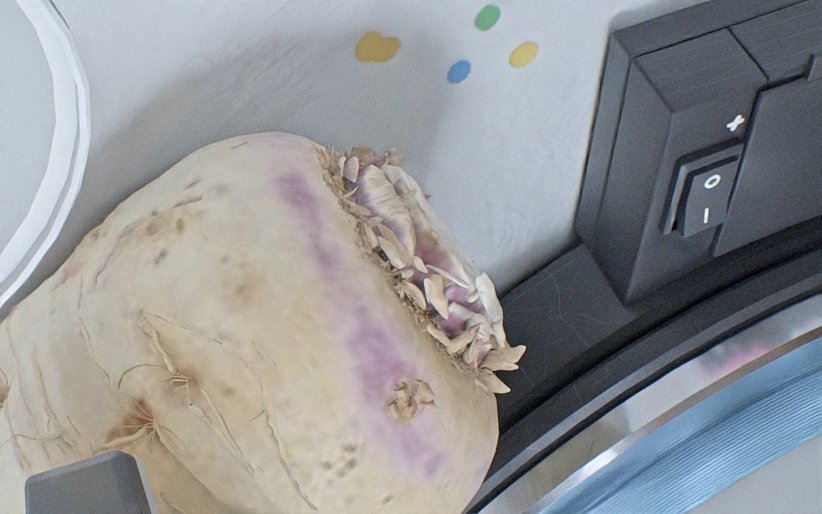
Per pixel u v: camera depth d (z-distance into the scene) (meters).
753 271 0.380
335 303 0.265
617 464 0.373
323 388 0.263
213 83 0.307
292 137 0.299
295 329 0.263
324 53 0.312
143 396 0.274
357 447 0.265
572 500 0.380
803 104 0.332
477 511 0.390
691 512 0.373
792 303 0.369
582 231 0.390
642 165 0.343
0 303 0.178
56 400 0.286
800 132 0.341
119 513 0.259
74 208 0.321
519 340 0.393
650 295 0.380
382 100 0.331
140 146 0.313
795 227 0.382
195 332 0.269
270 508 0.267
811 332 0.363
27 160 0.171
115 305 0.282
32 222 0.173
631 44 0.332
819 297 0.368
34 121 0.167
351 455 0.265
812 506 0.361
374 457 0.266
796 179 0.358
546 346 0.388
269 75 0.311
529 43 0.333
